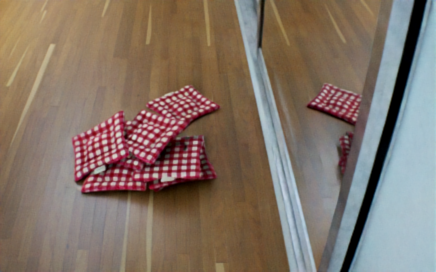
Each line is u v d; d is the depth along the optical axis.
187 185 1.092
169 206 1.043
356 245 0.679
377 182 0.600
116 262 0.928
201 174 1.085
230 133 1.231
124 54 1.518
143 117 1.155
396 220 0.554
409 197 0.519
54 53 1.525
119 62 1.482
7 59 1.500
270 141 1.132
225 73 1.440
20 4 1.822
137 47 1.552
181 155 1.081
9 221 0.995
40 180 1.092
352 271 0.712
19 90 1.367
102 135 1.122
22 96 1.344
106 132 1.126
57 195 1.058
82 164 1.106
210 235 0.985
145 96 1.347
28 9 1.784
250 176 1.116
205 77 1.422
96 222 1.004
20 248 0.942
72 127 1.240
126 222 1.006
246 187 1.090
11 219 1.000
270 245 0.967
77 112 1.289
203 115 1.285
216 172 1.125
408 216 0.521
